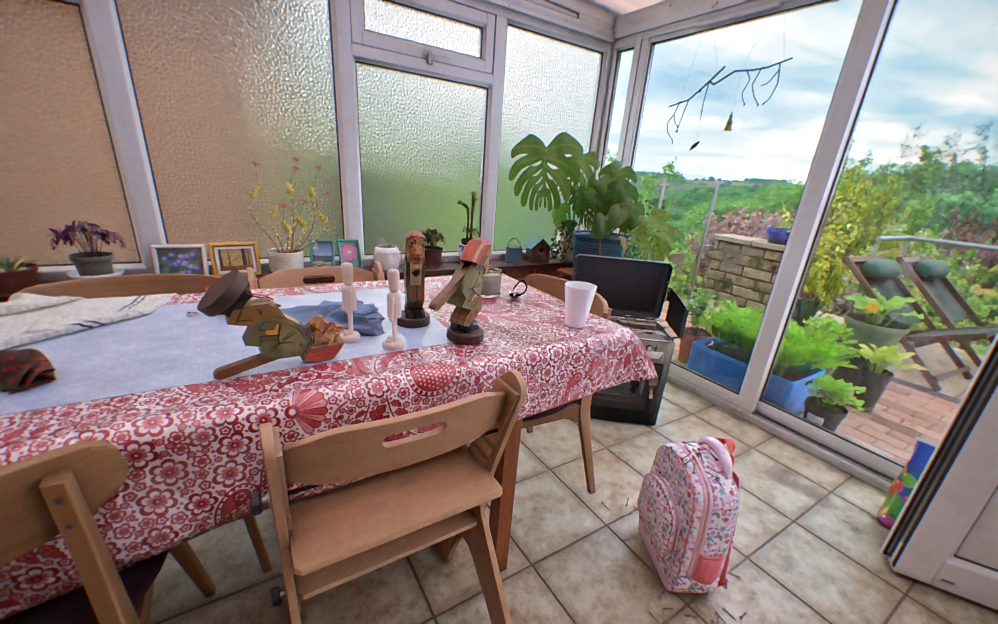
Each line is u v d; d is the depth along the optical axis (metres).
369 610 1.136
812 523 1.567
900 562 1.353
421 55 2.085
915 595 1.311
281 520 0.665
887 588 1.328
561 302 1.407
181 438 0.639
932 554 1.303
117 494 0.618
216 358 0.847
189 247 1.789
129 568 0.723
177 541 0.684
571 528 1.457
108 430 0.603
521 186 2.462
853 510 1.650
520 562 1.313
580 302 1.152
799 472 1.851
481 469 0.942
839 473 1.867
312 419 0.740
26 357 0.719
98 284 1.159
